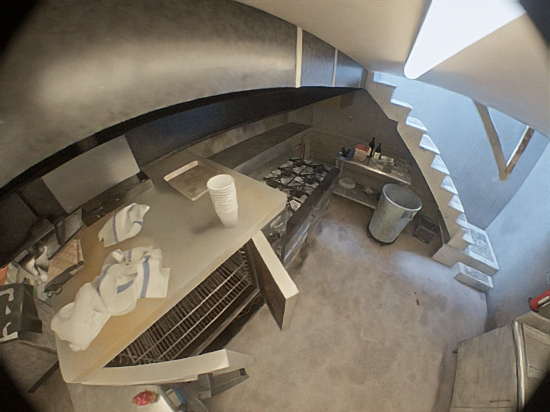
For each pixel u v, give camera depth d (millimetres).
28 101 71
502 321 964
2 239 295
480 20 52
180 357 691
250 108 1581
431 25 127
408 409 801
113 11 96
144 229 568
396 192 2155
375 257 2165
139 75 173
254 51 318
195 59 229
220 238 549
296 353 1355
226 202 492
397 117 1516
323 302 1749
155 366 290
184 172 889
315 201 1664
